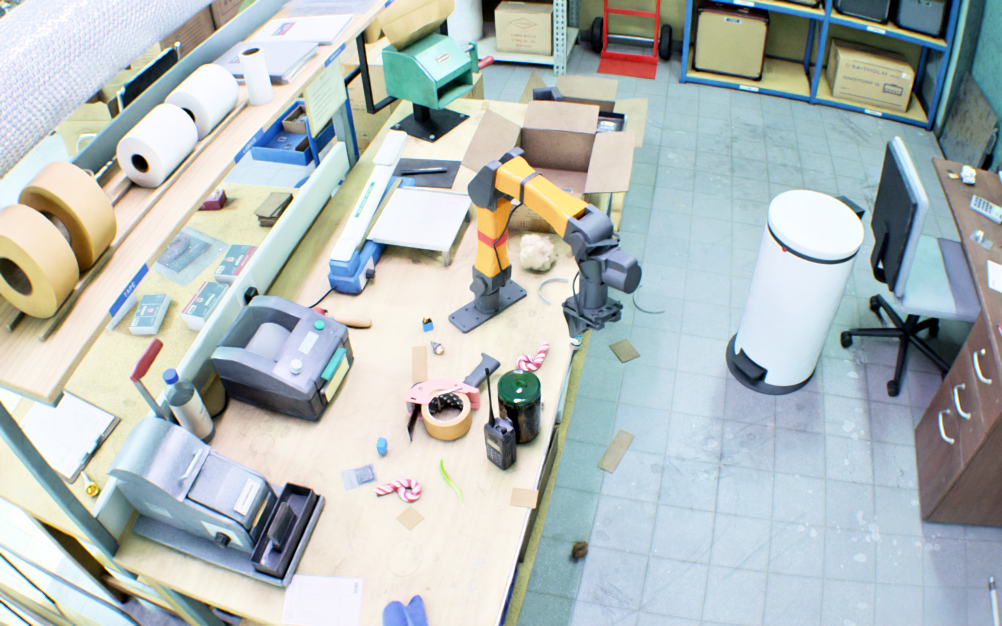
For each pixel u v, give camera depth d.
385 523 1.373
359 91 2.743
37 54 0.827
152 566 1.302
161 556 1.319
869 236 3.255
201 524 1.273
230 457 1.493
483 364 1.587
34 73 0.825
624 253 1.330
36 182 0.846
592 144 2.072
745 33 4.034
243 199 2.304
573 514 2.335
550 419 1.531
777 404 2.592
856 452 2.408
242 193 2.330
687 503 2.332
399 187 2.043
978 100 3.268
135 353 1.835
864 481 2.318
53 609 2.021
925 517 2.129
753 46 4.079
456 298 1.802
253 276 1.779
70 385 1.761
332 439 1.520
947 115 3.739
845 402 2.571
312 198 2.024
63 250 0.837
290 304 1.588
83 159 1.110
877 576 2.052
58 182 0.852
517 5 4.335
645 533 2.266
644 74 4.445
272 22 1.546
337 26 1.483
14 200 3.977
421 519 1.375
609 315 1.404
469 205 1.950
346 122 2.136
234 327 1.559
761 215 3.388
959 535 2.101
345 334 1.588
